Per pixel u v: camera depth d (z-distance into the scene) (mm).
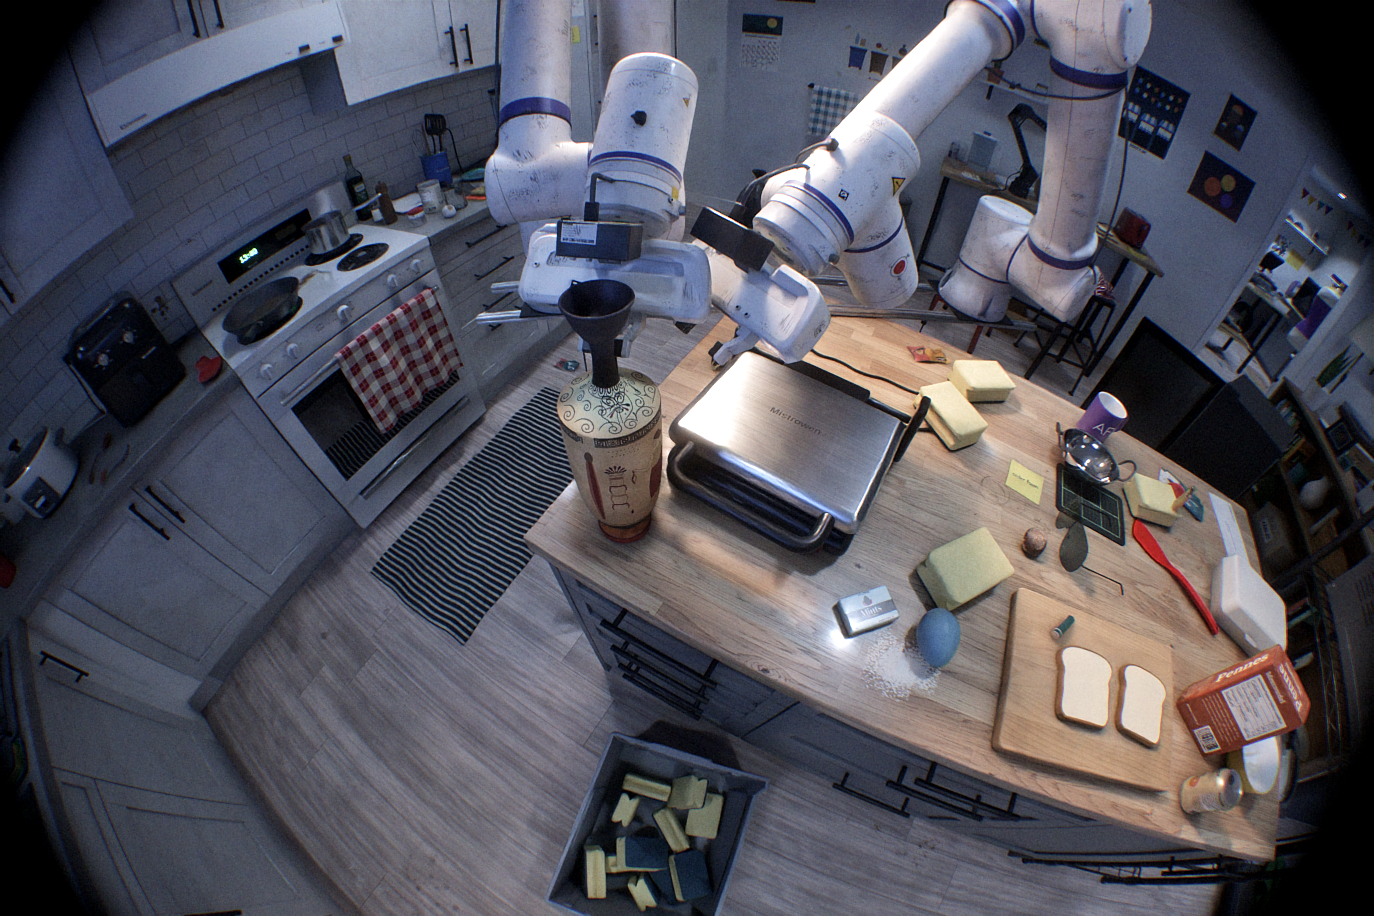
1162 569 592
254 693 1192
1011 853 917
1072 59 376
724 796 1119
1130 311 1953
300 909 626
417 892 887
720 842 1006
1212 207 1470
